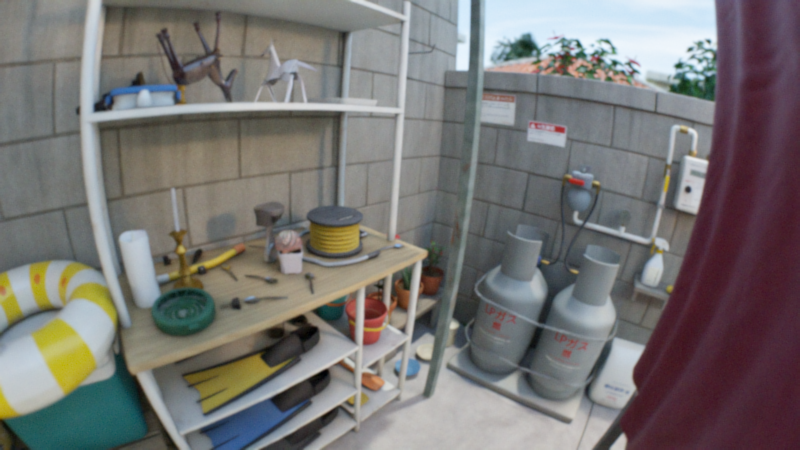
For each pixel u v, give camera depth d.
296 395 0.895
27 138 0.455
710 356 0.209
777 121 0.155
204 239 0.941
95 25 0.357
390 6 1.287
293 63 0.800
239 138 0.967
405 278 1.622
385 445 1.038
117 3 0.522
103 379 0.455
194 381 0.680
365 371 1.369
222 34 0.816
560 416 1.080
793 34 0.103
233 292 0.743
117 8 0.548
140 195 0.756
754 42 0.183
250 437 0.732
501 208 1.627
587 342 1.044
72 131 0.557
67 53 0.484
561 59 1.705
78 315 0.381
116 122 0.650
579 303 1.099
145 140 0.731
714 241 0.286
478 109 0.975
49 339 0.300
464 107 1.676
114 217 0.698
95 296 0.453
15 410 0.202
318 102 0.999
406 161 1.623
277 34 0.954
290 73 0.846
